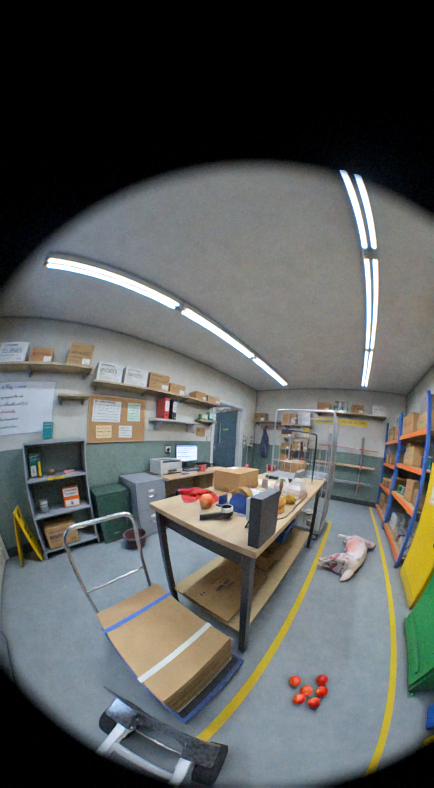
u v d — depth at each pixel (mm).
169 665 403
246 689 533
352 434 3787
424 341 1142
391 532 2172
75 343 960
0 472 596
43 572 799
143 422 2254
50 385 988
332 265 679
